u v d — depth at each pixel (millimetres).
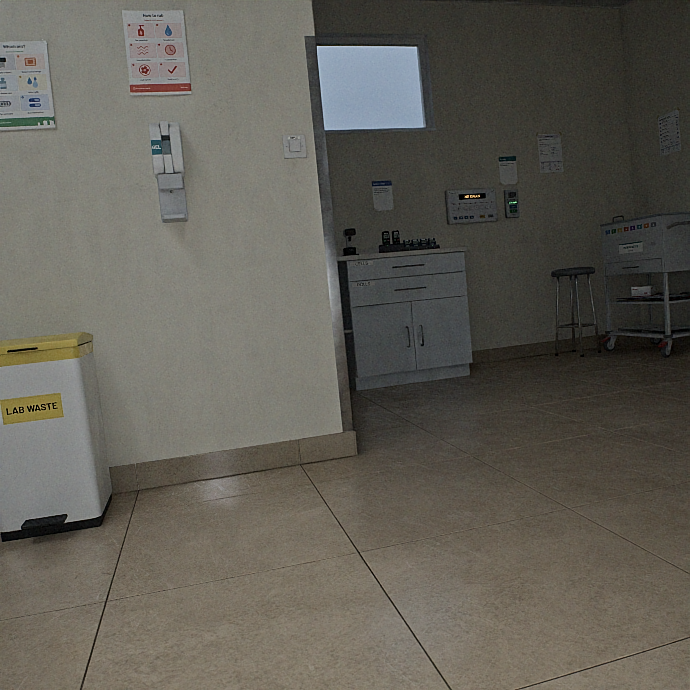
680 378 3231
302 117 2229
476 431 2548
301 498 1920
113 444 2137
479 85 4436
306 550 1524
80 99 2038
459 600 1211
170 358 2167
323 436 2317
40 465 1766
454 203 4395
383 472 2109
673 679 906
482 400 3178
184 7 2101
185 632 1185
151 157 2108
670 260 3903
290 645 1109
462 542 1482
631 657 971
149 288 2134
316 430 2317
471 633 1091
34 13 1984
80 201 2060
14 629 1246
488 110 4466
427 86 4401
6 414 1734
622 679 920
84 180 2058
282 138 2209
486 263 4538
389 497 1853
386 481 2008
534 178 4593
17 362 1732
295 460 2296
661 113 4426
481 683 950
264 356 2250
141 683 1029
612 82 4713
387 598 1248
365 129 4306
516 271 4604
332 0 4130
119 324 2117
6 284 2018
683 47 4146
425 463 2167
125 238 2104
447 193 4379
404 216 4356
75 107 2036
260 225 2216
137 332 2134
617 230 4292
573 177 4676
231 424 2236
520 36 4494
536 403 2975
